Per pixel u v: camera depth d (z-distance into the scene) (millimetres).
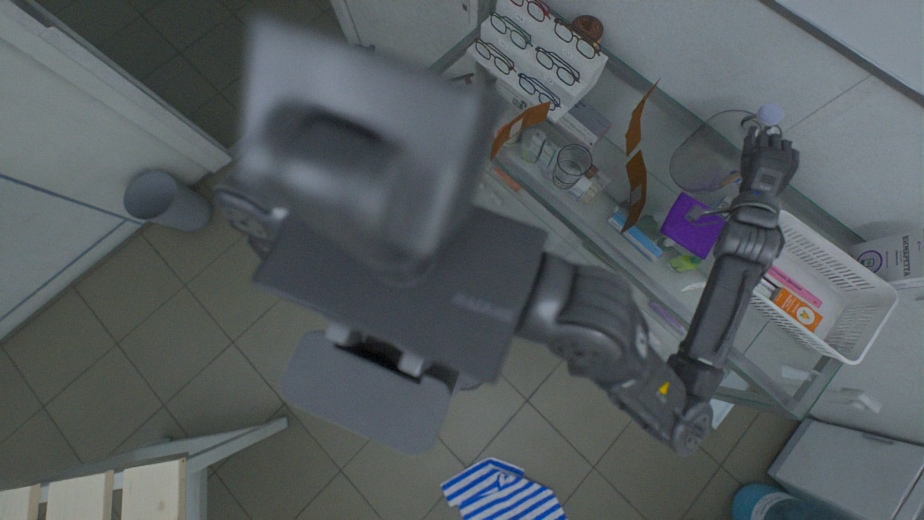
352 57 173
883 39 600
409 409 430
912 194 740
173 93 2147
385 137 180
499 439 1682
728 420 1695
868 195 801
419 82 170
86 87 1339
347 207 174
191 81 2166
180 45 2230
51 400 1738
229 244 1920
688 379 569
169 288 1865
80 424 1711
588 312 381
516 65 984
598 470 1648
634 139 889
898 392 1164
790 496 1473
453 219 220
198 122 2099
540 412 1709
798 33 684
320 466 1660
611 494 1625
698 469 1646
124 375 1763
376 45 1827
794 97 767
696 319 590
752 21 723
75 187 1577
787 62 730
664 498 1619
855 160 770
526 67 960
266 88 186
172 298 1852
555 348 411
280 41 178
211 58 2205
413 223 192
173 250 1914
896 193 759
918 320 932
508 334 356
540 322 389
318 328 1811
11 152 1335
